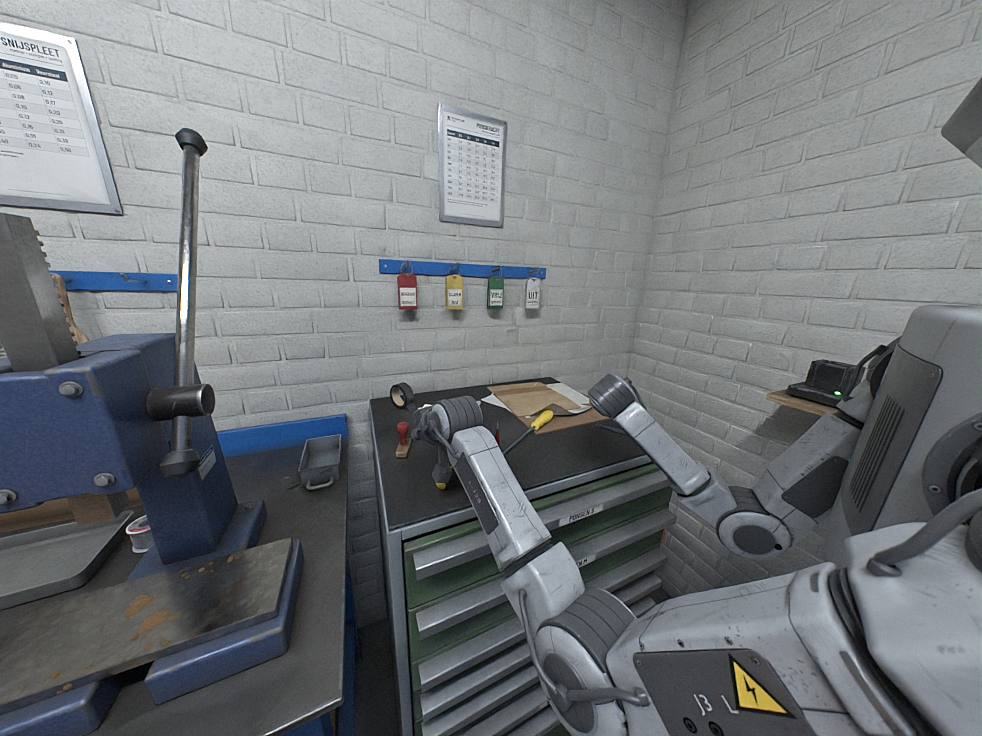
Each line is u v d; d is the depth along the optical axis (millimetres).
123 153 643
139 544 554
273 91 714
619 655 241
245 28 669
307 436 917
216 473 531
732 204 1035
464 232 983
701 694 196
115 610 403
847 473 330
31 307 276
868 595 149
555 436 784
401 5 771
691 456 1239
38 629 379
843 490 323
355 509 1076
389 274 922
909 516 220
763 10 917
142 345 380
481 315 1085
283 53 704
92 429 296
